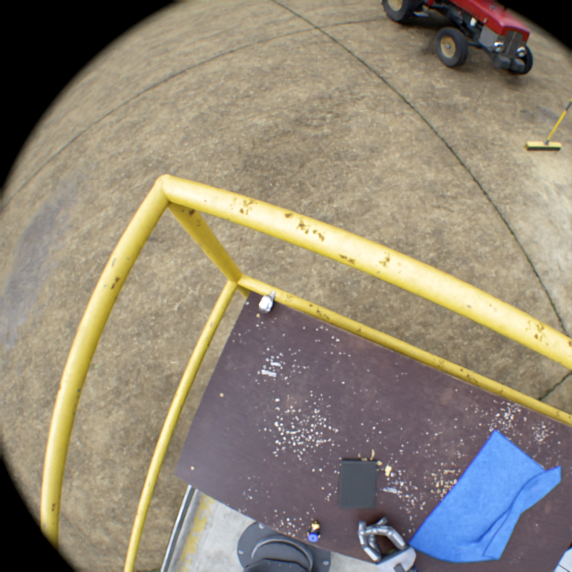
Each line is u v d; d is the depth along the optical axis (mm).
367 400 734
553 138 2706
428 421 723
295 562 1201
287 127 2603
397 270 459
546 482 675
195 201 490
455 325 2225
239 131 2601
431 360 955
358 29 3107
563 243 2393
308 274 2293
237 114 2659
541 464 692
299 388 738
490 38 2241
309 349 757
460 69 2918
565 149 2679
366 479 682
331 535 662
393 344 965
